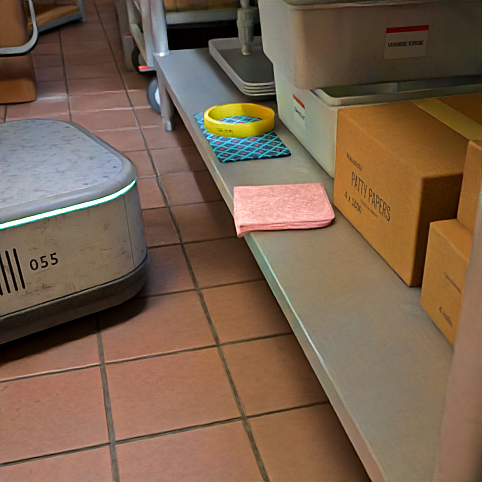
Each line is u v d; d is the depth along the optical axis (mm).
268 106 1627
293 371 1177
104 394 1136
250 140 1435
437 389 789
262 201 1180
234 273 1445
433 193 892
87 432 1059
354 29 1164
